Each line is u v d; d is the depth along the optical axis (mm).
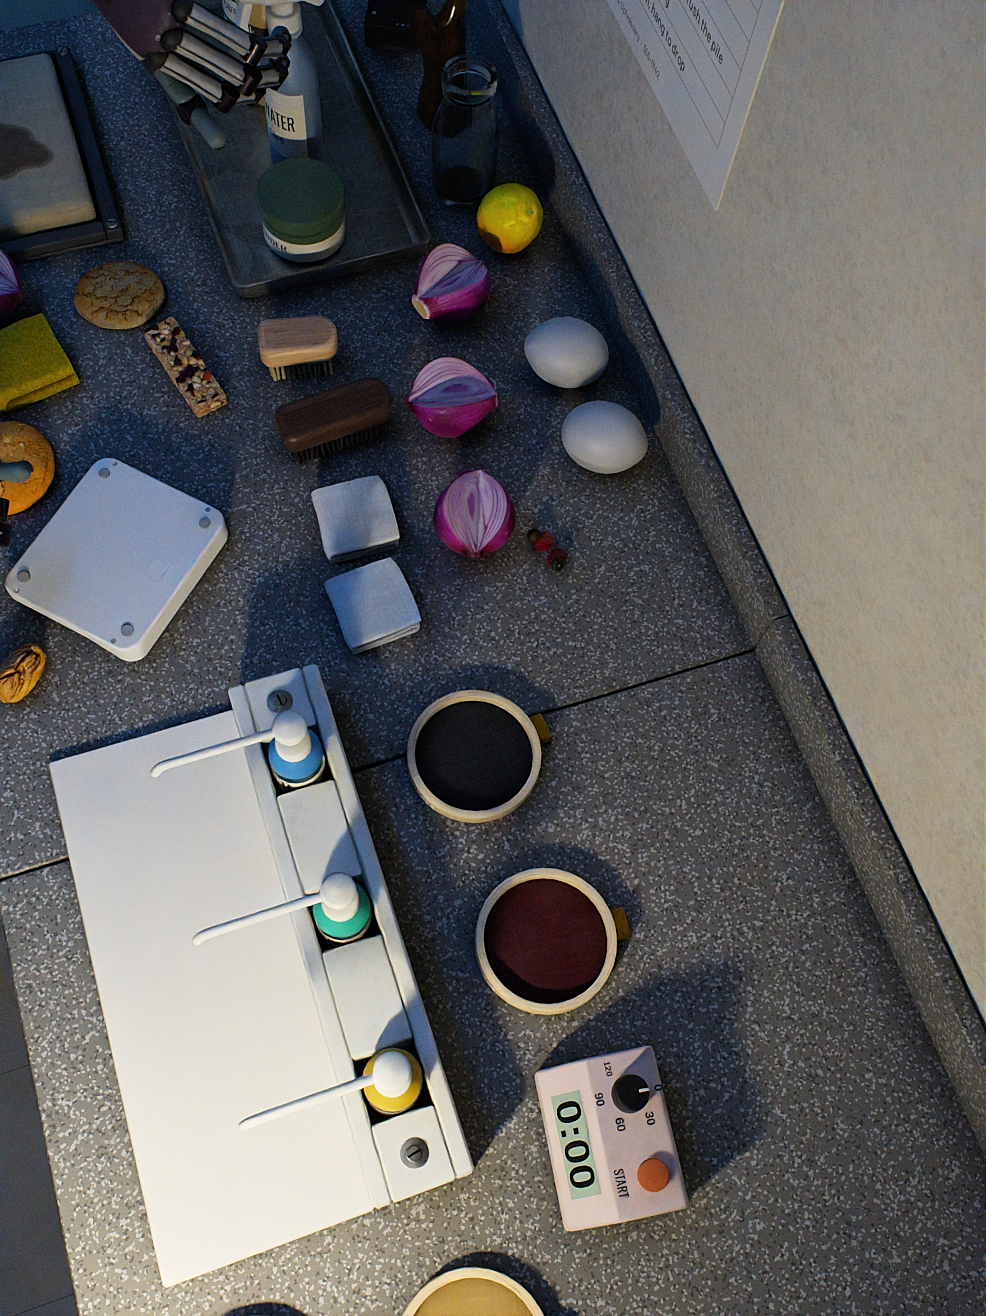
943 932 943
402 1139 869
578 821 1019
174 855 981
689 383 1112
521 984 961
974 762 835
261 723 980
